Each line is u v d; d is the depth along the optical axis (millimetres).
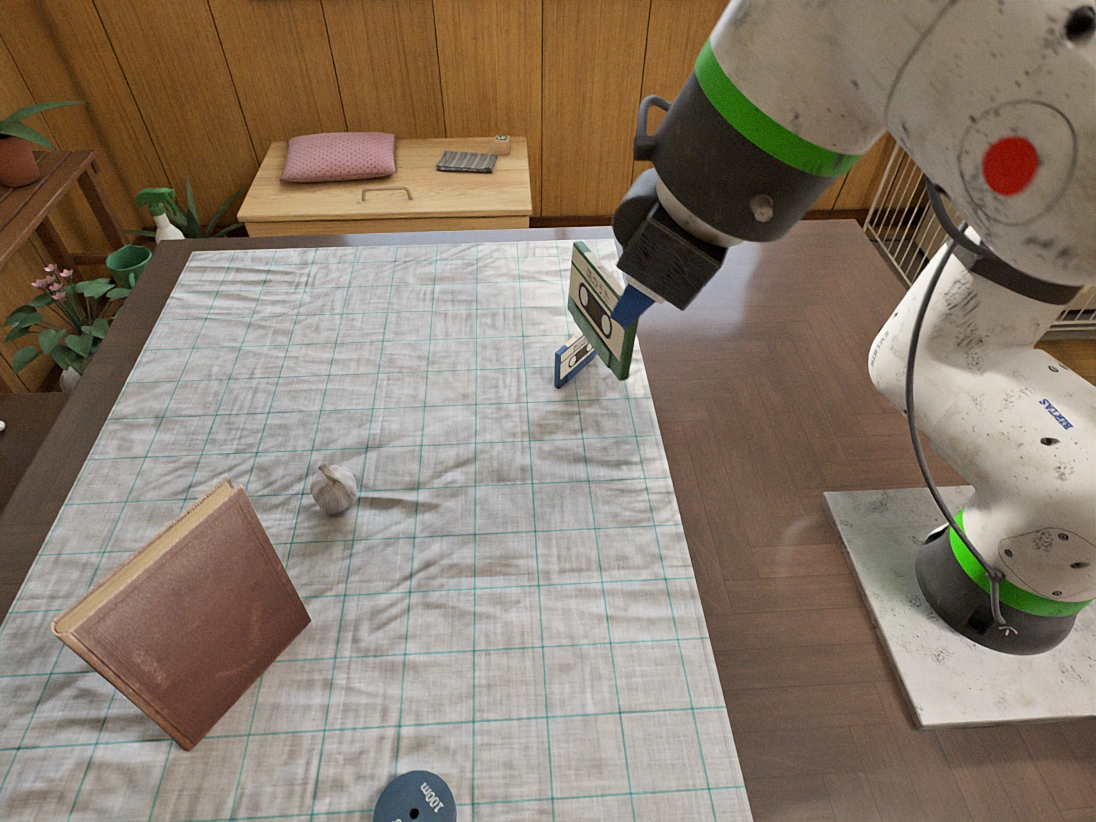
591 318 556
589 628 735
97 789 626
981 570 674
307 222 1819
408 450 906
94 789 626
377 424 937
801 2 299
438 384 992
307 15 1985
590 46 2085
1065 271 247
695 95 359
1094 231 228
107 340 1058
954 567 708
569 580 774
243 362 1023
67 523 826
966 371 654
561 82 2158
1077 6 224
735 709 678
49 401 1273
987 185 255
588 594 762
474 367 1017
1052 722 670
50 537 812
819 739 658
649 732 662
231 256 1213
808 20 300
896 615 731
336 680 696
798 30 304
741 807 617
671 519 831
